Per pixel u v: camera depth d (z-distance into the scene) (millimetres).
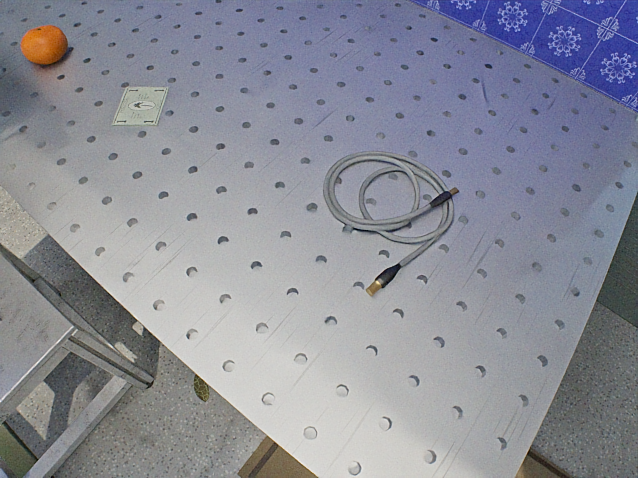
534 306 445
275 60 632
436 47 663
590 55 595
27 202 493
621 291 1243
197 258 463
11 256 960
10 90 593
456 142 559
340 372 406
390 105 589
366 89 604
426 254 473
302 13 698
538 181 531
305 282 452
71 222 481
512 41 660
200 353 411
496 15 646
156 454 996
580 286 458
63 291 1200
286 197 506
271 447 1010
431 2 702
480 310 441
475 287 454
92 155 532
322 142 550
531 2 597
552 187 527
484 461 367
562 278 462
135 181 512
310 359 412
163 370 1100
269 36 662
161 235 475
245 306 437
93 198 498
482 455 370
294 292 459
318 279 454
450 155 547
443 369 410
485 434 379
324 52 645
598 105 612
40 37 583
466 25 693
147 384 1061
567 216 505
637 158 560
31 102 580
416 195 504
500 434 379
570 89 627
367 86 608
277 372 405
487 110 593
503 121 583
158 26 673
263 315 433
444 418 386
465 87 616
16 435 999
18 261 986
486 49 667
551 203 514
